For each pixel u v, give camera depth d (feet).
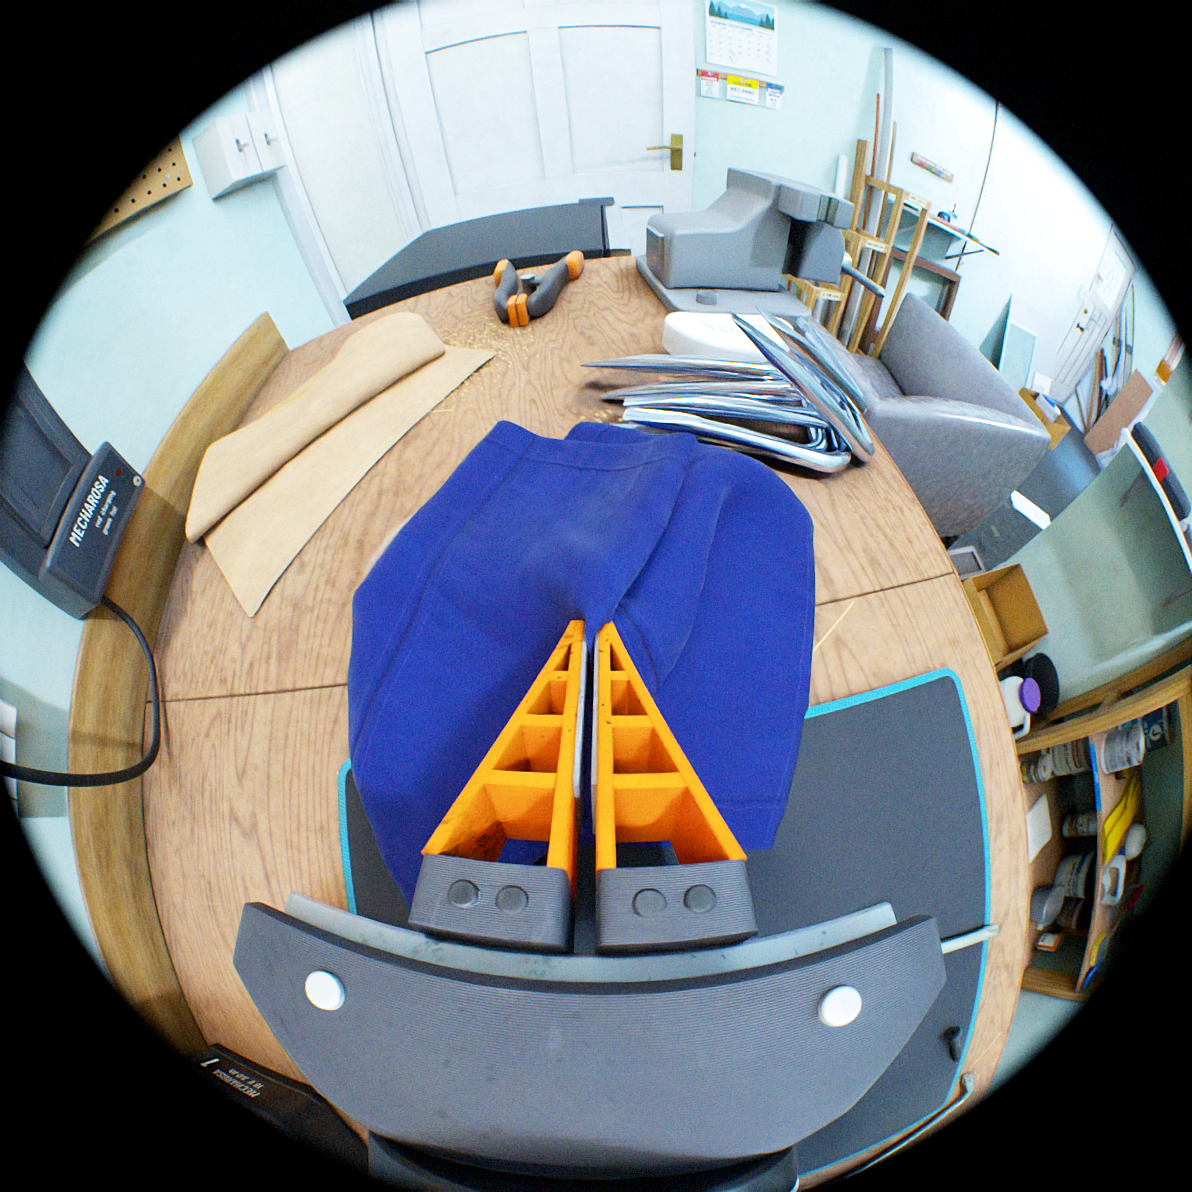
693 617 0.469
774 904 0.347
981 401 2.023
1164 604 0.944
